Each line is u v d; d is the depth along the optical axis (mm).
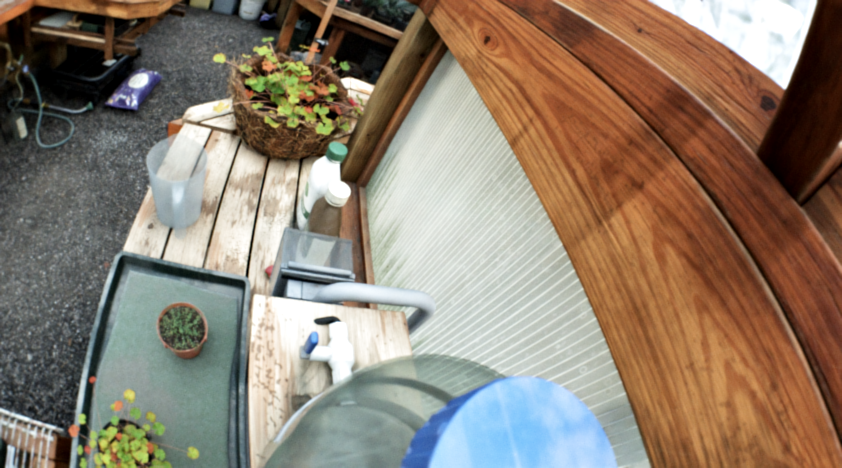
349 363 275
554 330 301
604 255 204
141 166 1321
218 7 2686
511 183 402
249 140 727
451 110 569
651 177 182
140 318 400
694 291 144
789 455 68
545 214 345
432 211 555
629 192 195
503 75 341
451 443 85
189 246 540
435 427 92
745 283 118
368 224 806
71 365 660
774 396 87
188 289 483
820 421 62
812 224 90
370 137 807
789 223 101
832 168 82
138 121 1461
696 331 137
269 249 640
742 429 95
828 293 76
